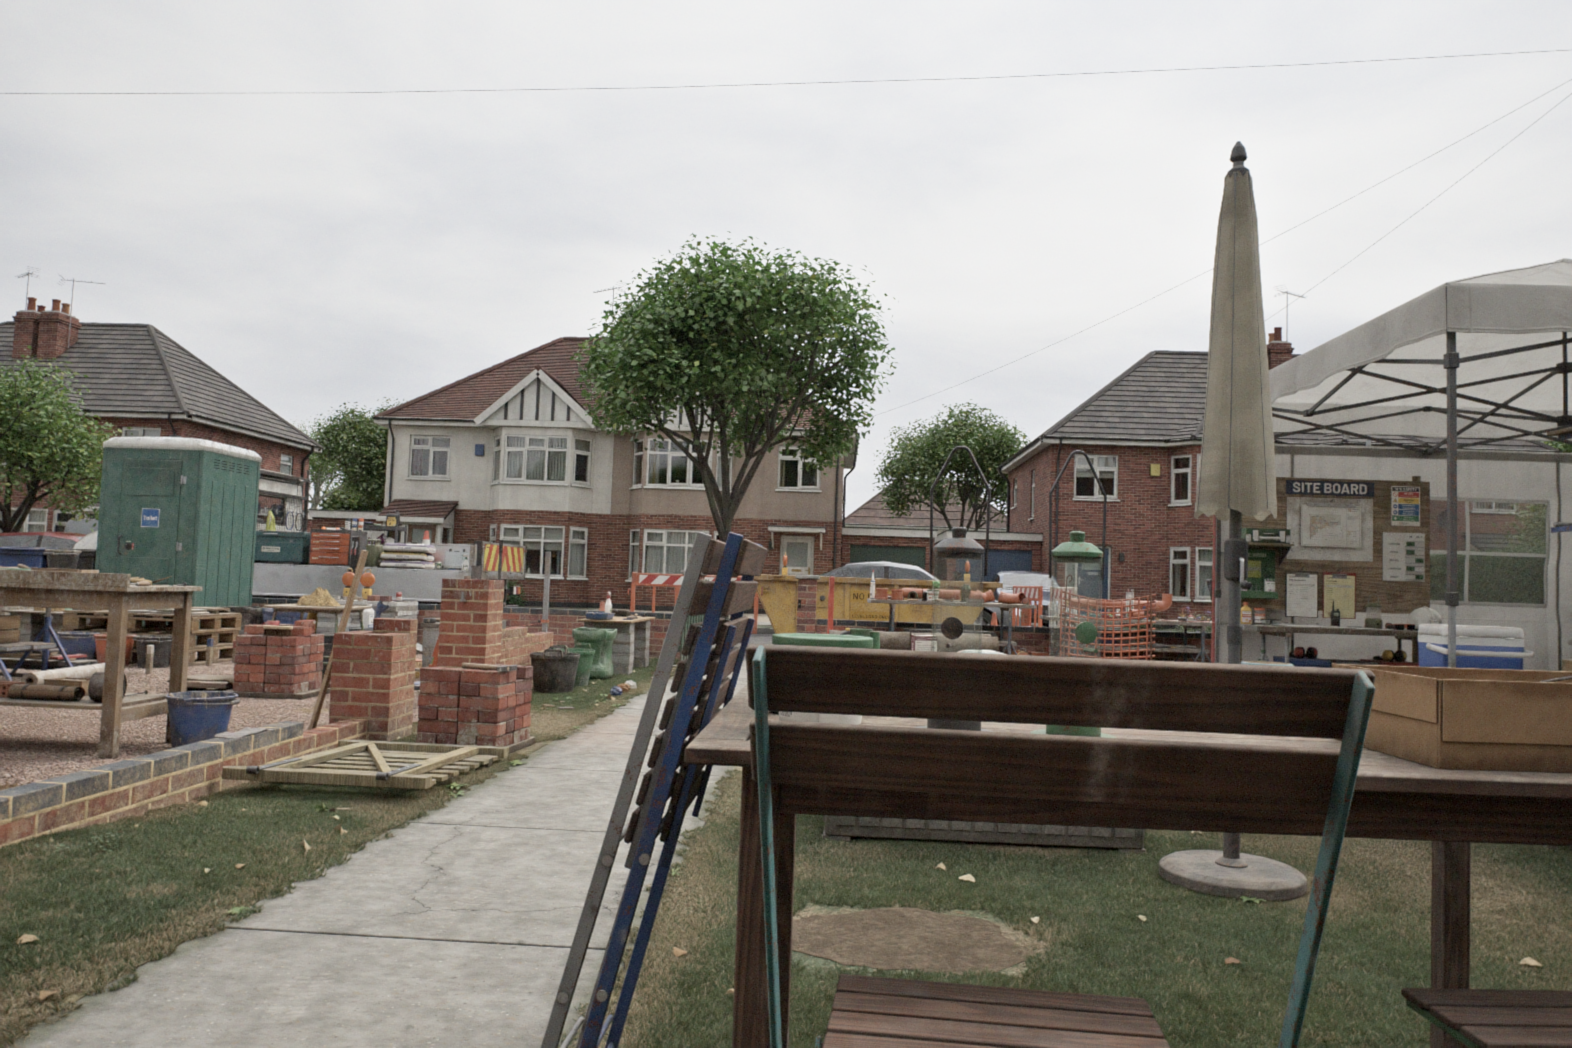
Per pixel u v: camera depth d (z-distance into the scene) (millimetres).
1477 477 7623
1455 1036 1187
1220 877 3329
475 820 4009
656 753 1536
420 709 5454
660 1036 2142
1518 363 7049
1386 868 3723
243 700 7236
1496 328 4685
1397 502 7542
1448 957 1904
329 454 46537
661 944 2702
